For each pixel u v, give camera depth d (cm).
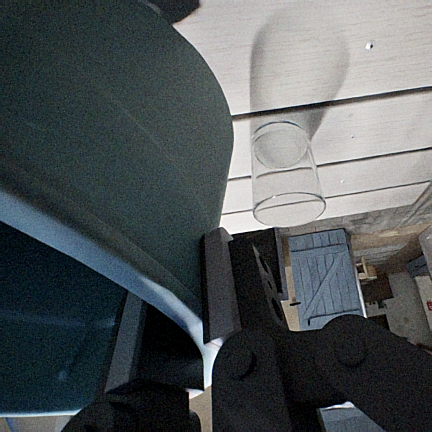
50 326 11.7
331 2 15.4
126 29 7.7
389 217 265.7
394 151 31.9
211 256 6.0
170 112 7.5
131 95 6.0
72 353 11.2
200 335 5.3
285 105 22.2
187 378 5.6
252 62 18.1
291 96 21.4
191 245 5.9
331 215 49.5
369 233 312.1
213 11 14.8
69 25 5.5
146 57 7.7
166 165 5.8
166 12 14.5
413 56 19.8
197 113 9.5
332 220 245.2
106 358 5.3
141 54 7.5
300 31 16.7
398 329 741.6
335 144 28.6
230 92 20.1
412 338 735.0
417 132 29.0
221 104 13.4
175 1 14.1
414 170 37.6
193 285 5.6
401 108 25.0
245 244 6.5
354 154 31.1
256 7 15.0
